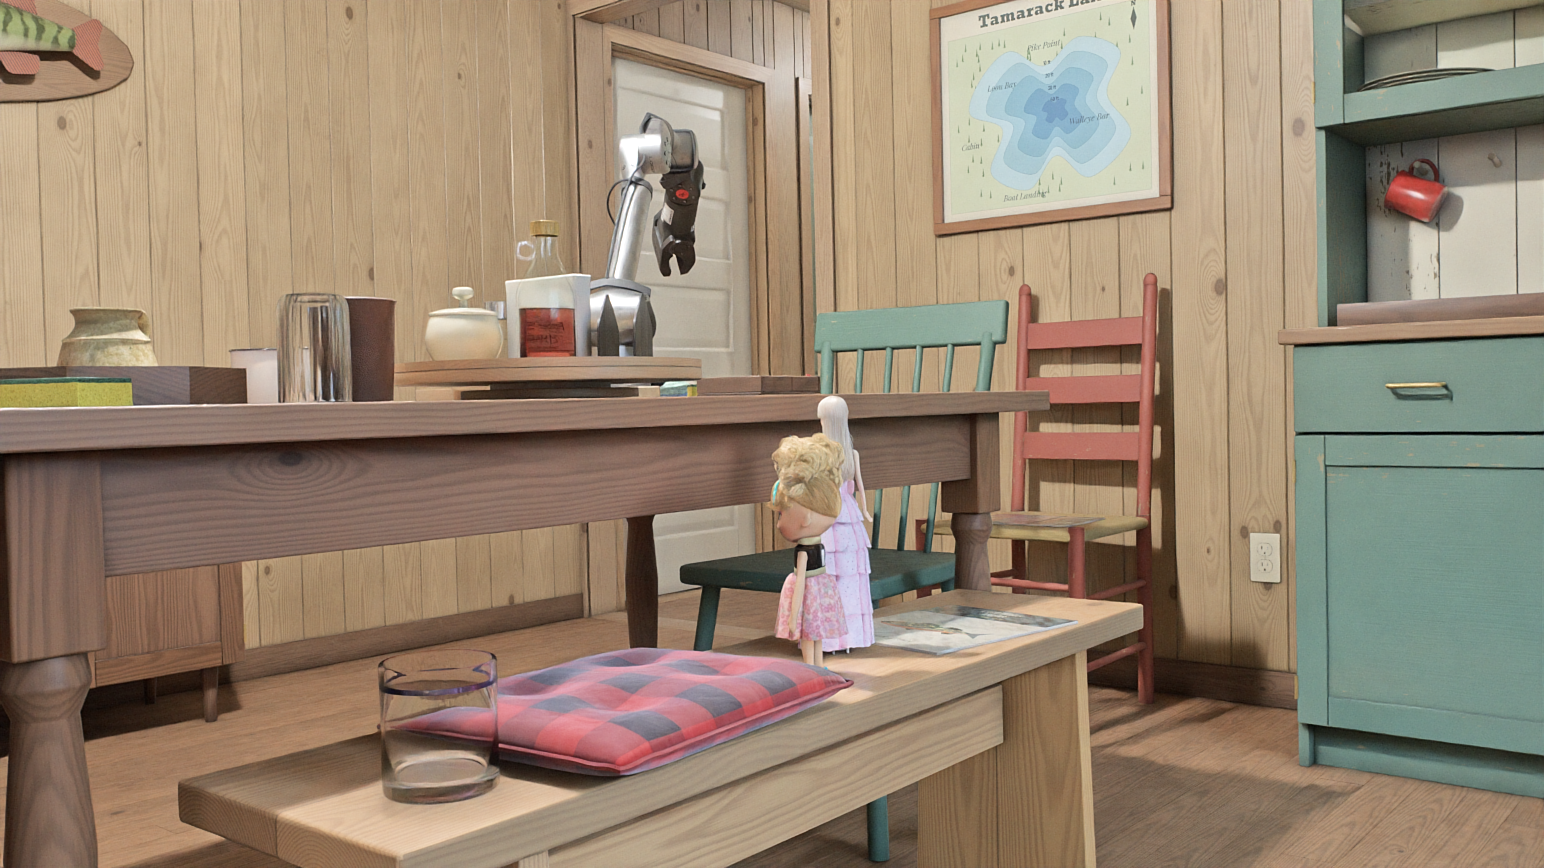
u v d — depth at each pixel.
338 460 1.183
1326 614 2.504
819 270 3.851
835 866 2.070
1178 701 3.121
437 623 4.101
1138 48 3.201
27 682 0.979
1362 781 2.450
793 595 1.332
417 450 1.248
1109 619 1.714
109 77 3.318
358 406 1.129
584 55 4.545
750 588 2.246
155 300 3.432
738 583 2.260
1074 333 3.264
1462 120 2.580
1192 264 3.141
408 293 4.032
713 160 5.239
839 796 1.475
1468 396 2.331
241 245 3.615
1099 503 3.318
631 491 1.466
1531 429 2.269
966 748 1.696
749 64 5.249
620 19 4.724
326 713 3.196
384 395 1.291
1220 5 3.076
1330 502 2.497
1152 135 3.186
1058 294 3.372
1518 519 2.292
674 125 5.065
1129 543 3.269
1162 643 3.222
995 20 3.453
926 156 3.617
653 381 1.679
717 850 1.311
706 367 5.199
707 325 5.208
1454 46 2.727
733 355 5.323
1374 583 2.451
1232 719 2.938
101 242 3.325
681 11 4.969
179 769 2.720
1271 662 3.051
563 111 4.516
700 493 1.553
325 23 3.814
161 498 1.059
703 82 5.188
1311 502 2.513
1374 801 2.329
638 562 2.522
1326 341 2.471
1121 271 3.259
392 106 3.989
